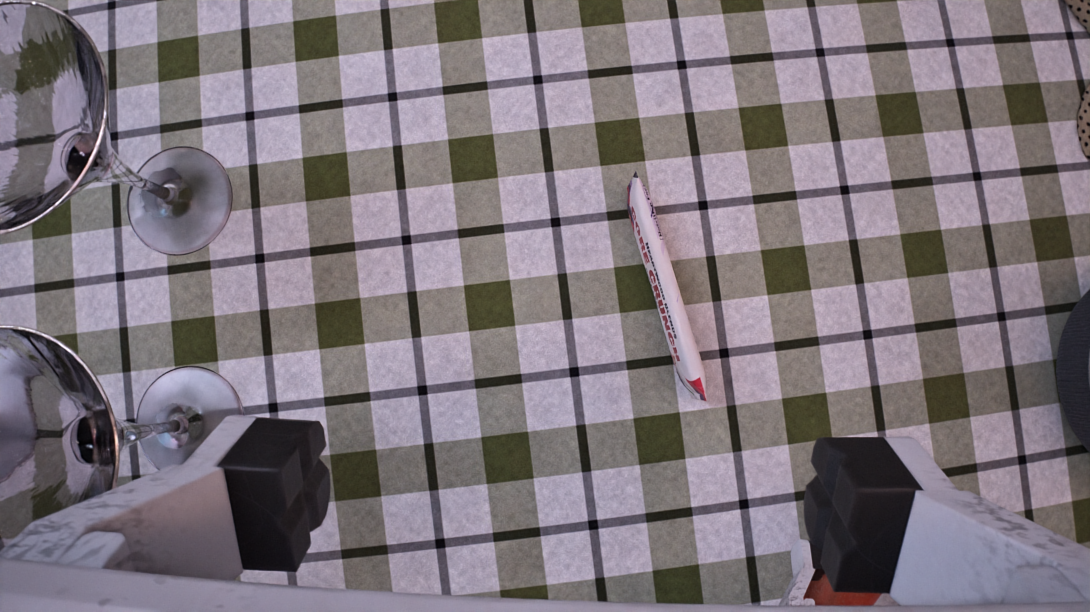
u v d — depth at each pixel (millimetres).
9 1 309
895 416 485
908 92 505
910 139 502
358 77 498
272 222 488
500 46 502
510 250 489
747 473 480
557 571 472
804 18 508
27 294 480
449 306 485
